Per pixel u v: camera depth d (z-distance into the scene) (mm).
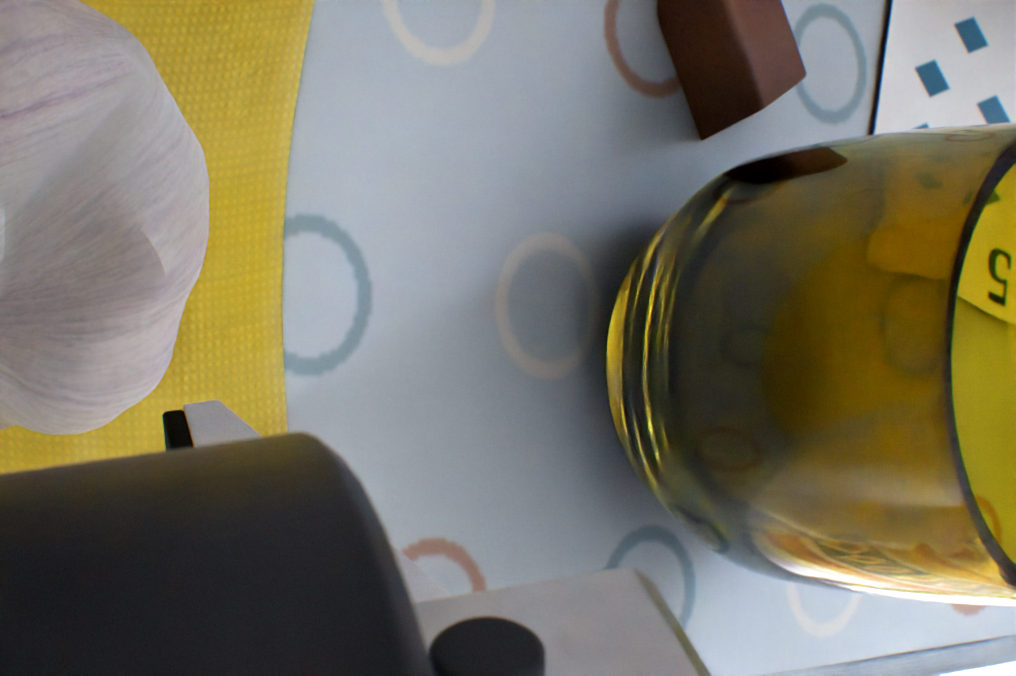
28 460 255
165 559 67
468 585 305
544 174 317
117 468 75
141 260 209
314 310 287
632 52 331
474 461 306
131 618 64
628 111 330
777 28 331
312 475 72
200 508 70
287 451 76
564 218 320
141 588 65
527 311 314
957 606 389
